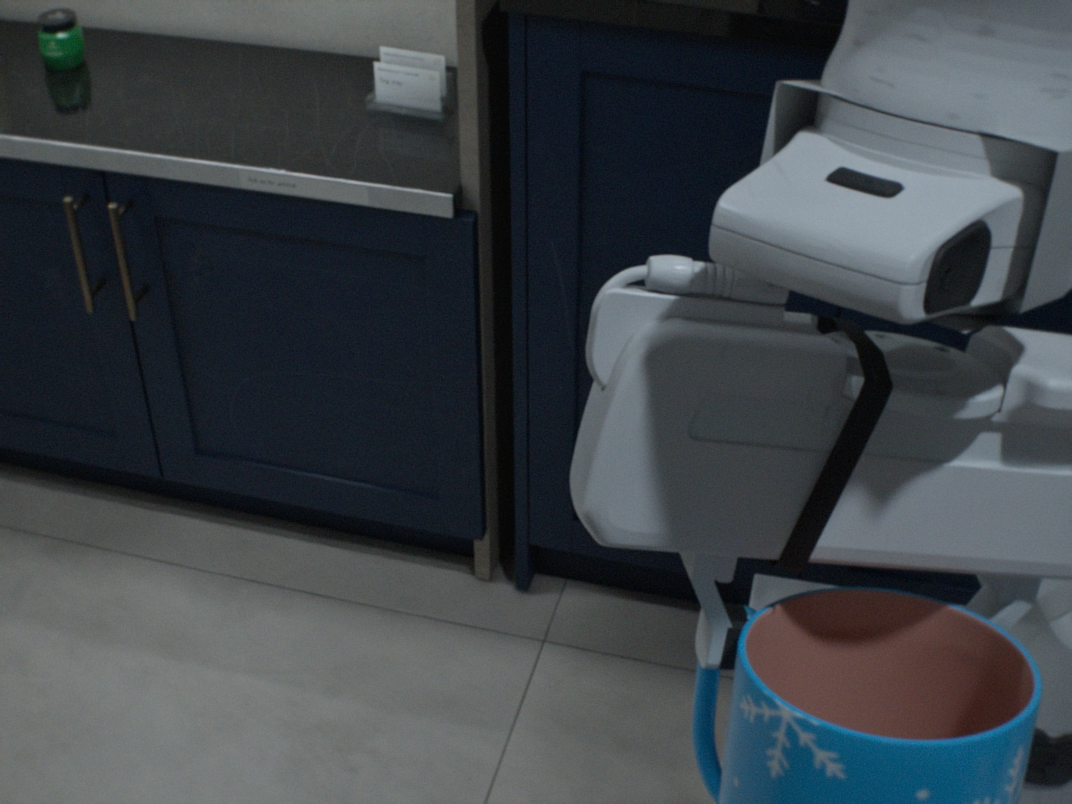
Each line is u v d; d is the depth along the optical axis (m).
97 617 2.112
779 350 0.467
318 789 1.890
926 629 0.522
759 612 0.506
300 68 1.989
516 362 1.888
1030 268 0.435
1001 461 0.490
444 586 2.159
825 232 0.406
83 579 2.168
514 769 1.914
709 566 0.499
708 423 0.476
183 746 1.940
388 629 2.097
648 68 1.596
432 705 1.994
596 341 0.475
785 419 0.478
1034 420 0.482
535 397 1.915
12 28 2.103
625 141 1.665
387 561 2.197
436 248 1.800
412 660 2.054
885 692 0.536
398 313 1.885
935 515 0.492
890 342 0.500
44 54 1.983
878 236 0.401
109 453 2.178
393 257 1.834
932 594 1.940
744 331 0.469
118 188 1.872
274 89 1.945
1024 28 0.414
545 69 1.629
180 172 1.825
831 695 0.538
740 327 0.472
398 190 1.757
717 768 0.574
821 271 0.406
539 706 1.992
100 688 2.013
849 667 0.534
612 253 1.760
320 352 1.959
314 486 2.104
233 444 2.106
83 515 2.271
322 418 2.030
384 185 1.763
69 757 1.924
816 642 0.528
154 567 2.187
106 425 2.154
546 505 2.024
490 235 1.844
